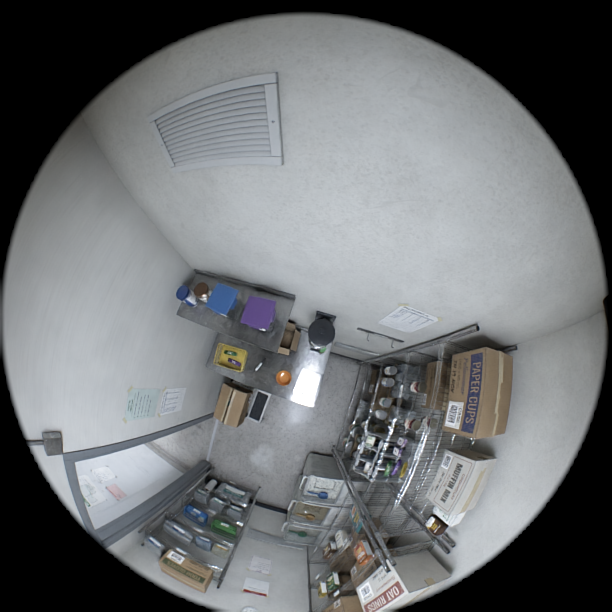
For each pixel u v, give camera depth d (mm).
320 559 723
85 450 235
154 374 819
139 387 693
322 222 426
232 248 660
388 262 484
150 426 769
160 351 856
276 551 787
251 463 1856
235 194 391
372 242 435
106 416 434
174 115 143
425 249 379
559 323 221
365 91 110
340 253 523
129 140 164
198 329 1228
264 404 1932
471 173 155
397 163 216
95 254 335
